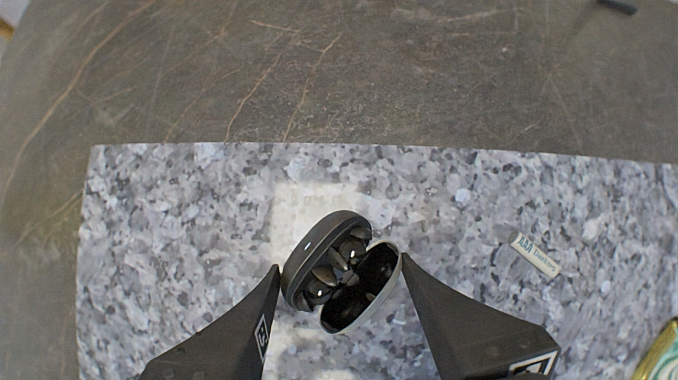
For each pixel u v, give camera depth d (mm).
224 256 191
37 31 248
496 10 232
